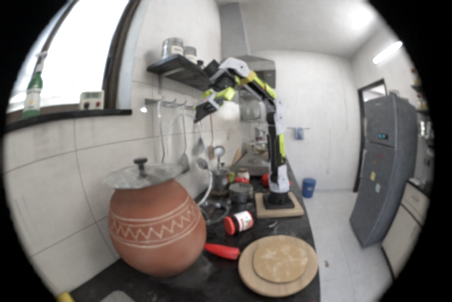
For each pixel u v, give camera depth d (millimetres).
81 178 235
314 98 2035
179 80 578
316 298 141
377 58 575
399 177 442
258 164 1081
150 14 327
